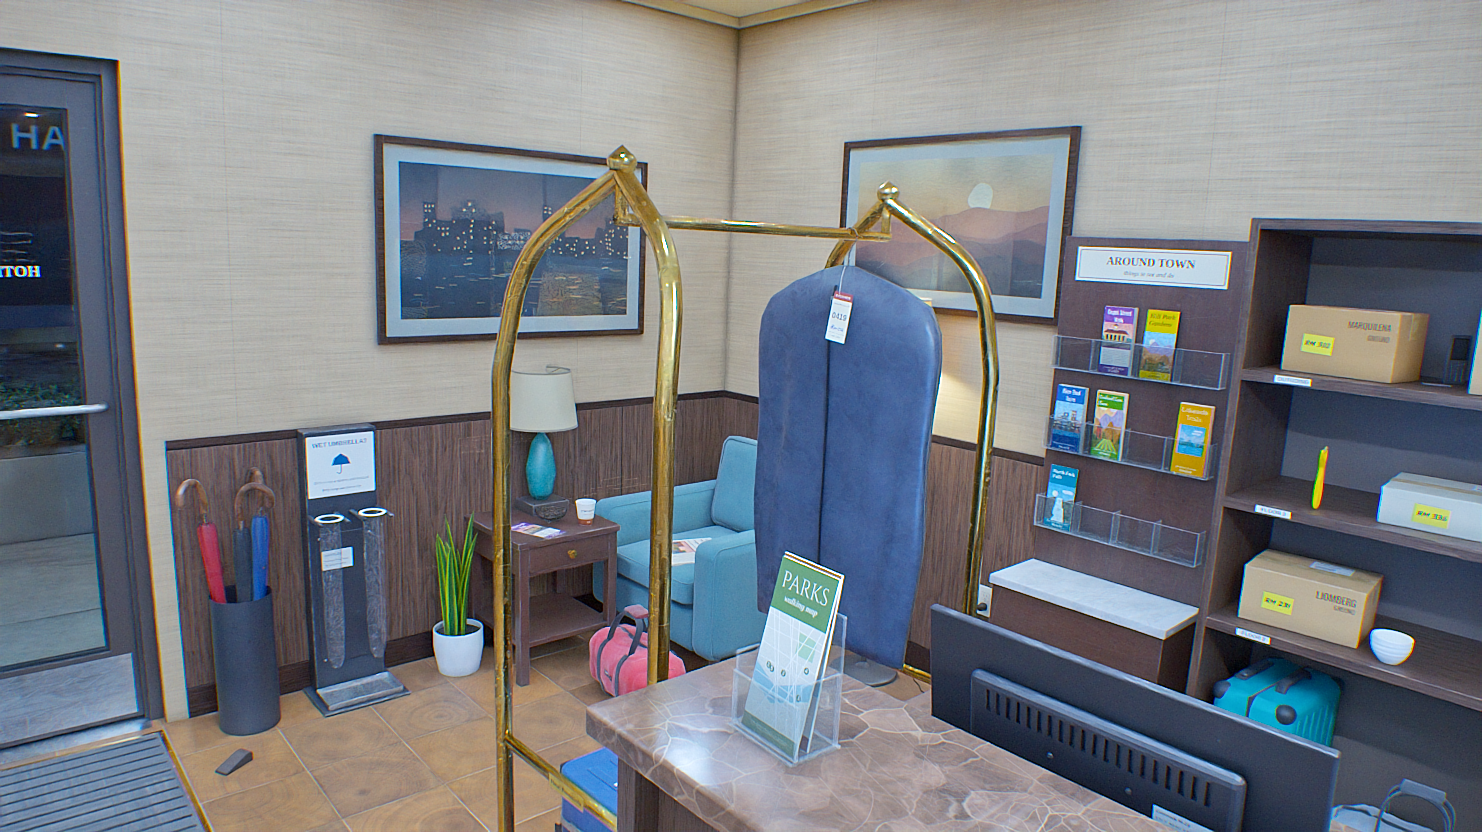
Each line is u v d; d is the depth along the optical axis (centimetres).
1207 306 278.6
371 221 332.0
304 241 317.8
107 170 279.3
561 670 369.5
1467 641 233.7
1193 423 282.4
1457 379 221.5
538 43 363.2
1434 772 244.4
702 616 348.6
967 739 112.9
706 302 442.3
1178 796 98.1
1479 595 233.8
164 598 305.9
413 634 368.9
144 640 308.0
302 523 330.2
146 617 307.4
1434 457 239.3
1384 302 245.0
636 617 335.8
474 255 359.3
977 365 347.9
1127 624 279.2
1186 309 283.5
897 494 205.8
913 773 104.9
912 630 382.2
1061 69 311.0
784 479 228.2
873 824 95.0
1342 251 251.6
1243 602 246.1
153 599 307.0
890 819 96.0
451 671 357.9
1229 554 251.1
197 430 304.8
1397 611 248.9
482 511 380.7
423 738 313.1
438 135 343.0
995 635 115.0
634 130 399.6
